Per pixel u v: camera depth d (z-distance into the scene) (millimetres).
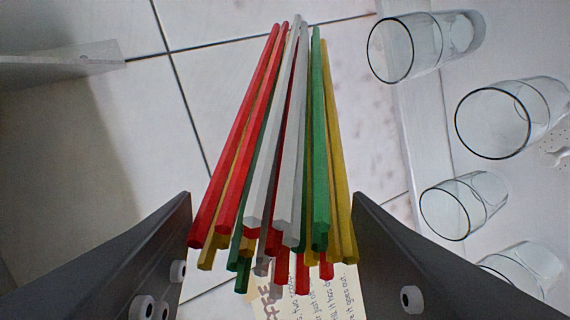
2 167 250
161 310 72
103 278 56
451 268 61
